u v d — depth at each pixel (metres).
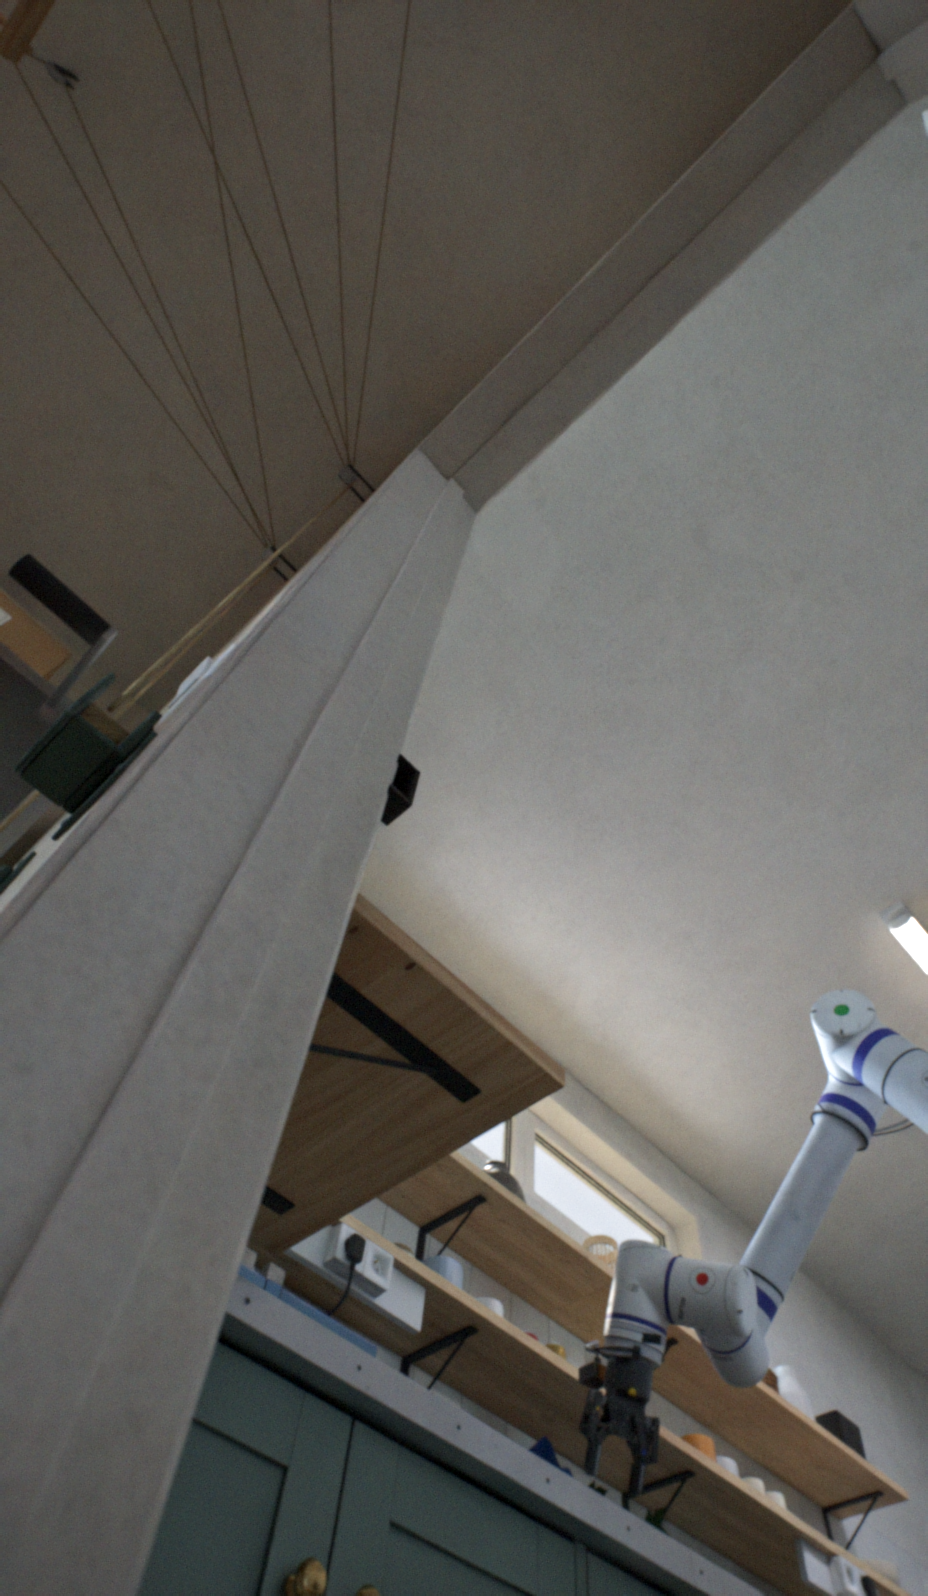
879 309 1.912
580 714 2.426
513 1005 2.975
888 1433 3.390
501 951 2.860
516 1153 2.764
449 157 1.812
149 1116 0.351
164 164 1.840
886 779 2.483
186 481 2.160
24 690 1.616
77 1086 0.347
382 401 2.050
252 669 0.647
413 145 1.804
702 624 2.282
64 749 0.802
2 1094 0.322
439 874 2.717
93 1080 0.354
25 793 1.728
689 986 2.898
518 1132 2.839
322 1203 0.903
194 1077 0.379
